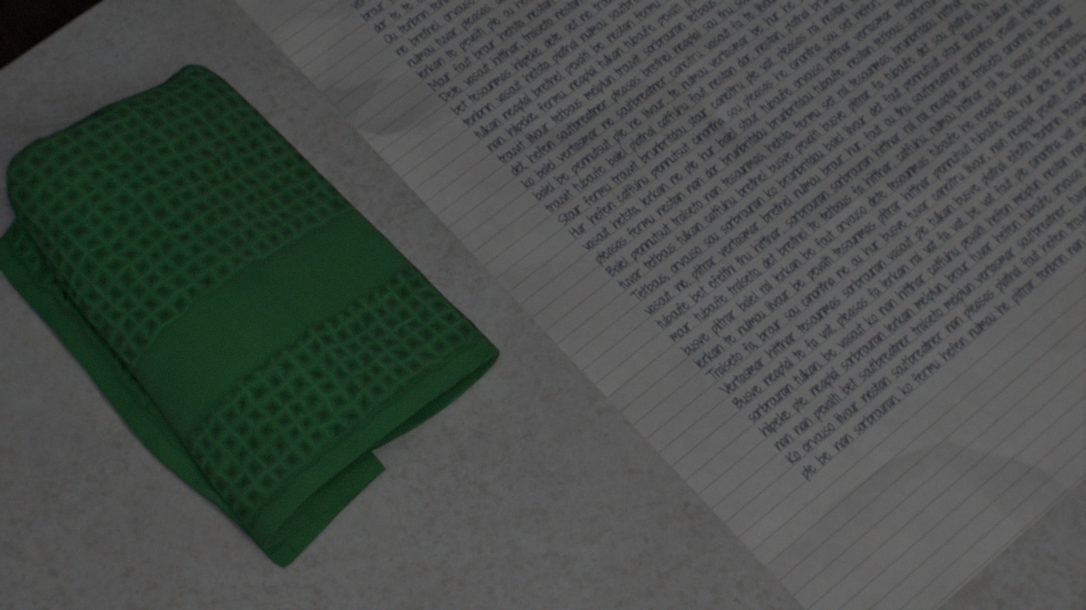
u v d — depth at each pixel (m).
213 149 0.968
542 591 0.920
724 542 0.929
